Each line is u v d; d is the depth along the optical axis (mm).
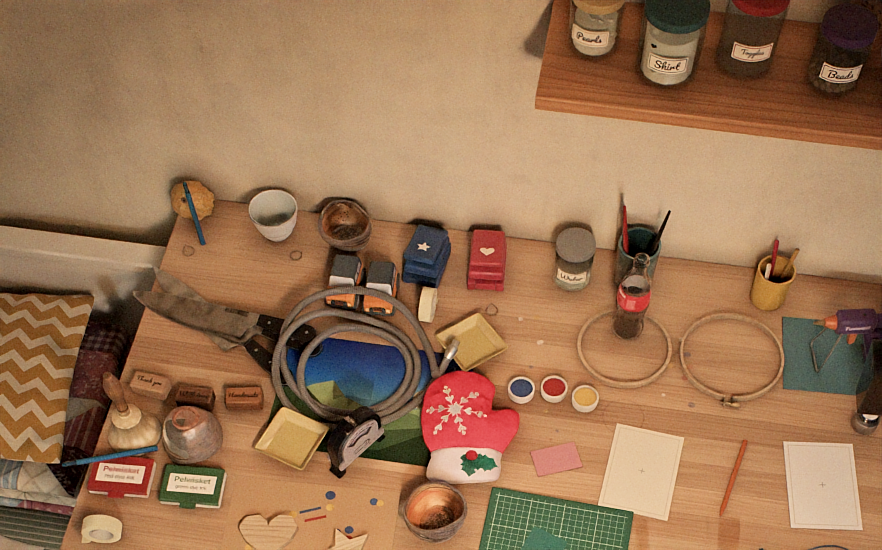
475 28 1577
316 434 1766
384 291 1841
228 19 1633
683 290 1892
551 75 1442
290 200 1904
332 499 1722
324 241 1938
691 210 1819
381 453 1758
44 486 1953
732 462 1750
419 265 1865
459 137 1762
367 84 1698
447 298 1886
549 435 1772
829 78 1397
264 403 1798
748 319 1856
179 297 1867
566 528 1698
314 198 1939
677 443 1763
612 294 1889
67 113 1854
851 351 1836
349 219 1930
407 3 1559
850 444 1761
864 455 1755
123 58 1730
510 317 1869
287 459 1747
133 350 1843
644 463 1747
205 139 1856
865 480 1736
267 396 1804
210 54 1696
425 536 1646
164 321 1867
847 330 1740
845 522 1703
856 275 1890
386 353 1838
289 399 1801
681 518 1709
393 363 1829
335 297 1848
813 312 1872
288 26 1626
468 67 1639
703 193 1783
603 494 1724
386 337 1838
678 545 1689
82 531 1658
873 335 1758
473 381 1763
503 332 1856
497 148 1769
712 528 1701
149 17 1653
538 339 1850
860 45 1353
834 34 1351
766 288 1825
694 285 1896
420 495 1684
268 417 1787
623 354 1837
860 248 1833
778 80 1437
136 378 1786
